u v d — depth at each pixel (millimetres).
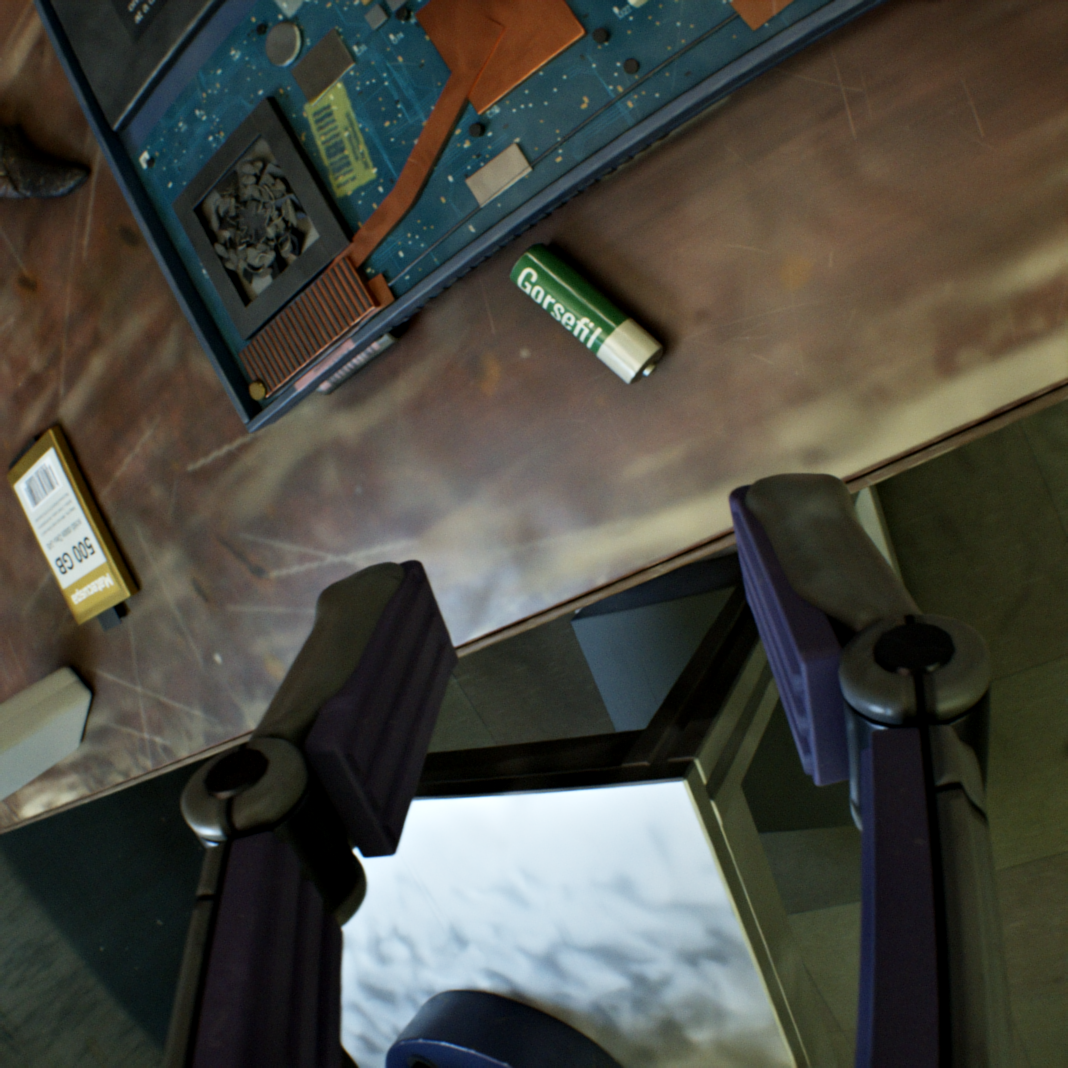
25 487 420
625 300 247
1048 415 847
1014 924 1086
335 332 273
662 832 373
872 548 79
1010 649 960
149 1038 1323
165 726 451
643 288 244
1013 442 876
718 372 243
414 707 91
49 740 463
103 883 1393
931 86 187
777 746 865
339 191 258
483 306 268
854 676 61
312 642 92
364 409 304
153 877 1477
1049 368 200
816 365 230
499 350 272
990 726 1005
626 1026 441
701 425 252
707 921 383
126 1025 1302
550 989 456
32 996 1193
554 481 281
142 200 294
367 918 509
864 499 843
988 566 939
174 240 297
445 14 218
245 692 401
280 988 52
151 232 293
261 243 272
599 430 267
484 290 266
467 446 291
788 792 879
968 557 947
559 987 452
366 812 76
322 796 75
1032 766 996
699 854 369
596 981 436
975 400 213
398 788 82
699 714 409
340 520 330
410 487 308
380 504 317
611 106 212
